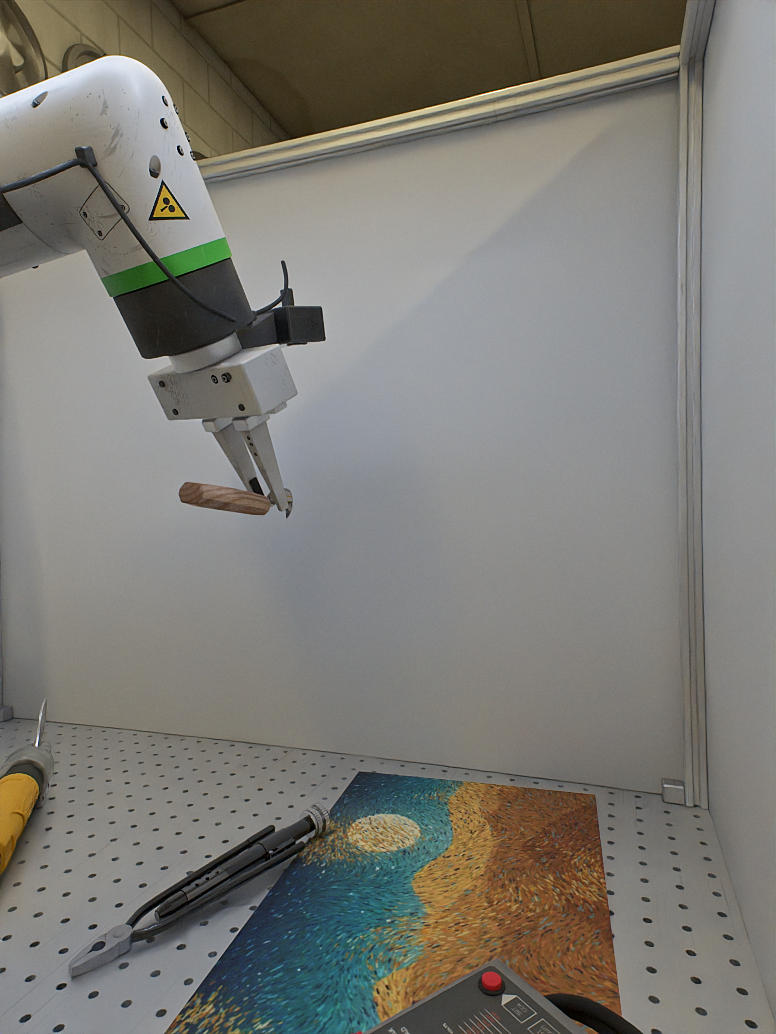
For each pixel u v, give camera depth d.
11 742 0.858
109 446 0.893
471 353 0.724
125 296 0.501
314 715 0.797
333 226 0.776
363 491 0.770
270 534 0.813
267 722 0.819
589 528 0.685
